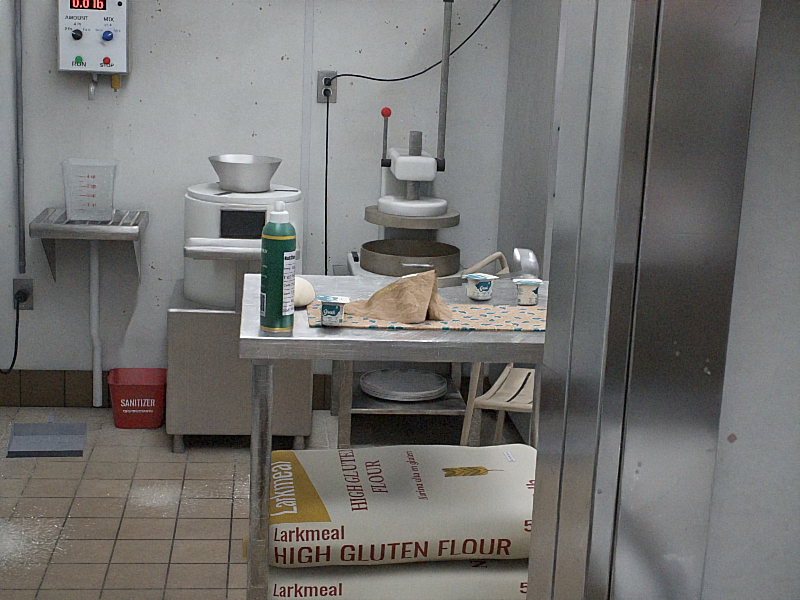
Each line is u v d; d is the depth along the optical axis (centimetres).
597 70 63.9
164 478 410.5
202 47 454.9
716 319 61.9
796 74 61.1
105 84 454.3
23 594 326.9
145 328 474.5
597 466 62.9
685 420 62.9
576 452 66.4
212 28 453.9
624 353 61.8
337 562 268.1
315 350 247.5
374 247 458.4
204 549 358.7
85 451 431.6
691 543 64.3
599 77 63.5
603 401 62.2
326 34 458.3
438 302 276.1
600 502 63.4
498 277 293.6
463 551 271.0
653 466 63.2
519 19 444.5
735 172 60.4
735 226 61.0
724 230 61.0
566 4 383.0
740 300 63.3
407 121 467.9
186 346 424.1
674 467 63.4
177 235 468.4
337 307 253.5
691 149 60.0
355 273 436.1
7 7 445.3
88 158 459.2
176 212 466.5
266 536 258.5
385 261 432.8
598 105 63.6
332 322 254.0
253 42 456.3
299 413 433.0
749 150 61.7
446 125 469.7
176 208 466.2
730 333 63.6
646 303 61.4
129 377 470.0
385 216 431.1
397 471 287.7
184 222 438.2
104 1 436.2
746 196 62.1
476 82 467.4
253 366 251.1
